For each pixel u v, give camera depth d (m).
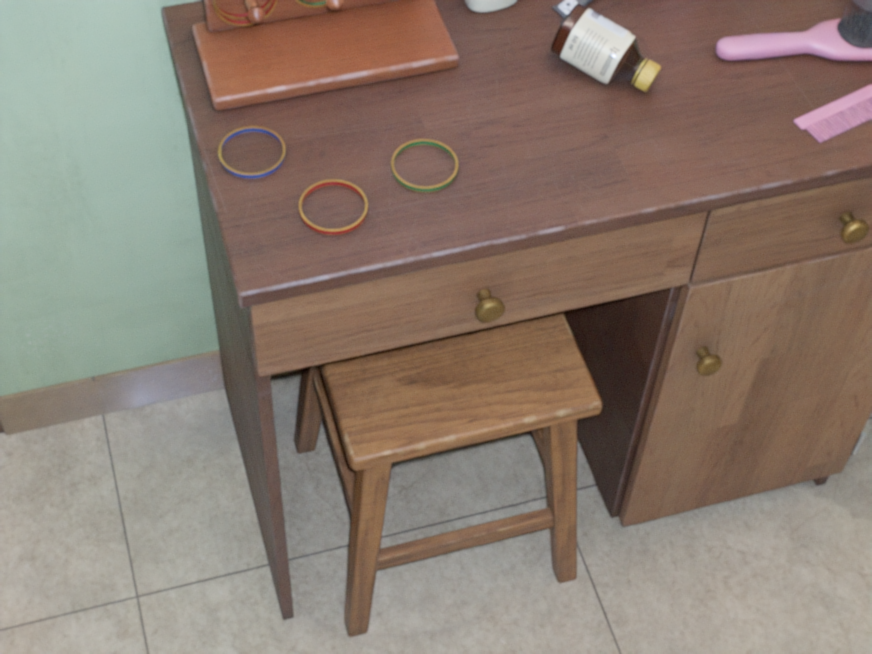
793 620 1.960
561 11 1.571
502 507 2.050
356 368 1.673
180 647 1.908
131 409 2.129
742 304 1.601
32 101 1.630
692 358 1.662
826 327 1.694
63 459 2.074
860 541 2.035
